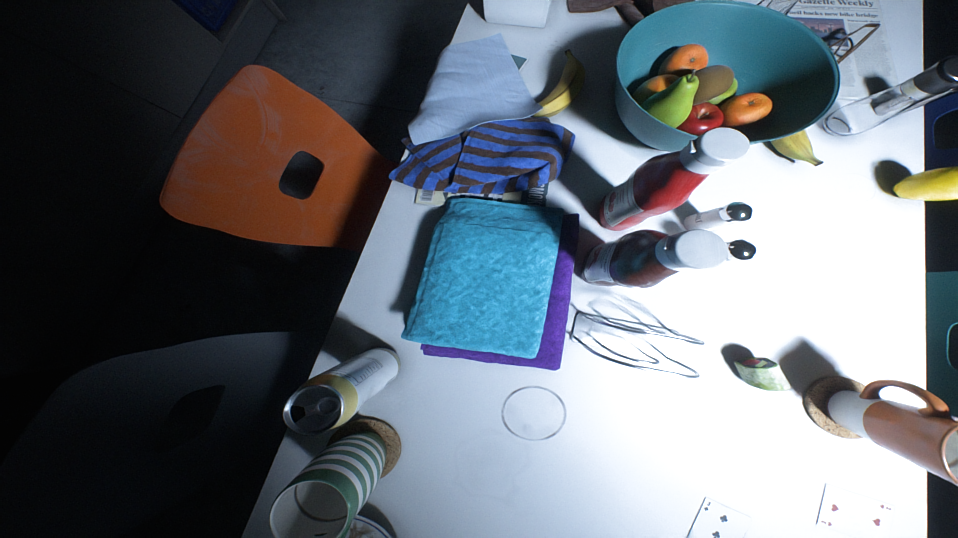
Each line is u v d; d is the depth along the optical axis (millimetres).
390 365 322
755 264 383
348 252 1136
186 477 433
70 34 808
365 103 1284
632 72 393
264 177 456
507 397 349
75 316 1014
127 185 1013
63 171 867
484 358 316
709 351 359
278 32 1373
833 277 378
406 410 347
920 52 454
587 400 348
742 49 372
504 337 304
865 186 406
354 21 1384
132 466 377
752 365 333
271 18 1352
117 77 916
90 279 1023
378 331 367
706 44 381
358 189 643
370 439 317
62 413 311
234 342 450
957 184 343
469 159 386
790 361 356
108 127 929
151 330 1076
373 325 369
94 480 347
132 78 948
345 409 235
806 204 400
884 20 468
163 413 397
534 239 328
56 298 930
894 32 463
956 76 306
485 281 318
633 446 337
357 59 1336
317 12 1397
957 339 1049
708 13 347
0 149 756
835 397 333
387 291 378
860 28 424
